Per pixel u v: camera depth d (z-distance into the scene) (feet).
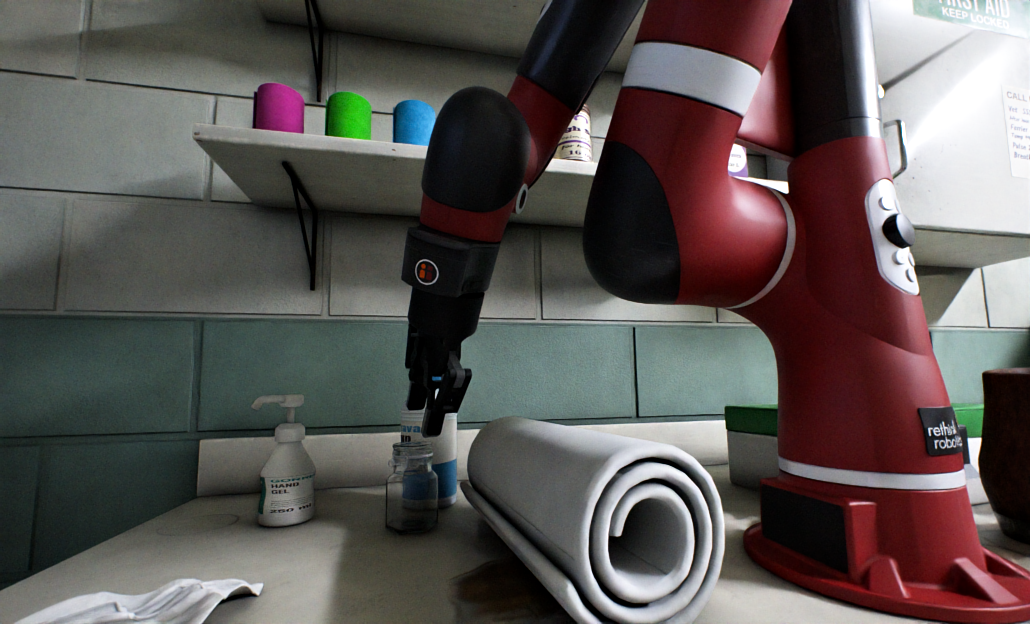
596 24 1.452
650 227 1.196
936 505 1.106
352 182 2.250
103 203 2.370
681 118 1.082
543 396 2.783
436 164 1.241
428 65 2.845
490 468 1.471
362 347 2.578
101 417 2.269
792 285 1.409
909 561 1.093
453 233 1.295
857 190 1.287
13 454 2.174
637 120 1.132
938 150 2.753
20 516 2.155
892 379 1.173
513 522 1.256
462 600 1.120
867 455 1.160
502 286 2.800
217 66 2.568
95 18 2.456
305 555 1.441
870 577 1.083
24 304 2.249
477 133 1.193
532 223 2.855
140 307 2.358
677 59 1.044
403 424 2.006
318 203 2.497
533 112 1.602
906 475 1.123
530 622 1.010
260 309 2.483
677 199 1.159
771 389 3.145
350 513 1.921
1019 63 3.002
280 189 2.316
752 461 2.221
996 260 3.440
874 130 1.313
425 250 1.239
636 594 0.888
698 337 3.063
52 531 2.176
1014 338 3.706
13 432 2.184
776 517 1.354
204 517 1.895
